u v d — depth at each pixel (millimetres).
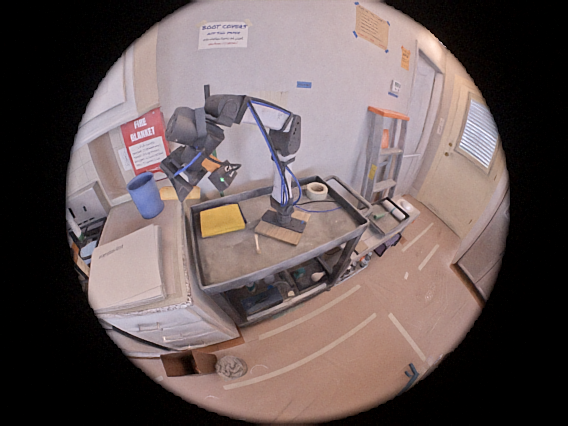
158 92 500
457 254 1404
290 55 654
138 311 310
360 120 1110
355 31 641
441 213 1994
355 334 999
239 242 707
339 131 1091
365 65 831
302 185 1049
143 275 376
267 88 728
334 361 844
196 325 516
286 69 698
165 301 360
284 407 554
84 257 358
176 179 337
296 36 591
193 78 545
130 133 483
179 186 369
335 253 1551
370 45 735
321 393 644
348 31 635
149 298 332
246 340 958
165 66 443
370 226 1214
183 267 459
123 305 287
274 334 1013
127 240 459
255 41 546
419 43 777
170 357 563
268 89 733
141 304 325
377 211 1280
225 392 605
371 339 949
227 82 628
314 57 702
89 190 451
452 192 1756
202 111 268
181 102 585
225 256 648
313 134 1018
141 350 408
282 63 669
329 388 673
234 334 875
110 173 546
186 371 599
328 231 779
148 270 393
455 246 1597
